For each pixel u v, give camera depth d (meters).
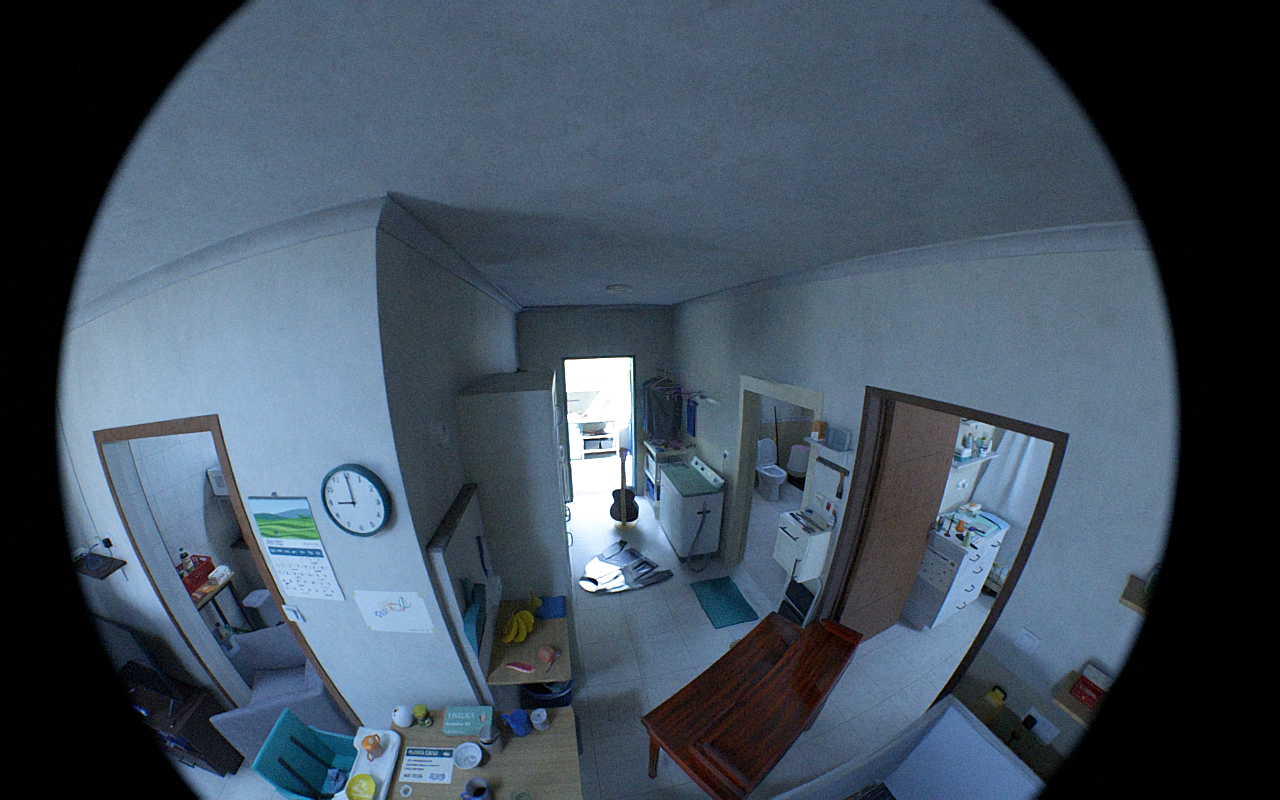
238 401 0.760
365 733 0.923
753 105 0.447
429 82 0.348
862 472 1.602
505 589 1.806
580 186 0.826
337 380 0.825
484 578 1.535
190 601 0.966
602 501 4.843
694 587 2.990
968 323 0.932
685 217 1.087
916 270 1.128
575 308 4.172
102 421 0.584
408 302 1.010
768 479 4.537
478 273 1.793
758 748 0.875
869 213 0.842
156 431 0.680
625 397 6.862
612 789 1.290
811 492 2.014
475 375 1.946
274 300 0.724
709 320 3.384
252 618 1.843
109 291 0.465
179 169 0.269
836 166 0.610
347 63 0.256
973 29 0.149
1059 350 0.596
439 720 1.093
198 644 0.927
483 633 1.294
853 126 0.444
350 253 0.749
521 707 1.736
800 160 0.616
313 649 1.011
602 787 1.301
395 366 0.926
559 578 1.844
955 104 0.289
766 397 4.971
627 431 7.039
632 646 2.355
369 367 0.837
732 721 1.002
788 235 1.199
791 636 1.499
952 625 1.931
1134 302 0.332
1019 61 0.151
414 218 0.871
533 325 4.166
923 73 0.258
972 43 0.169
